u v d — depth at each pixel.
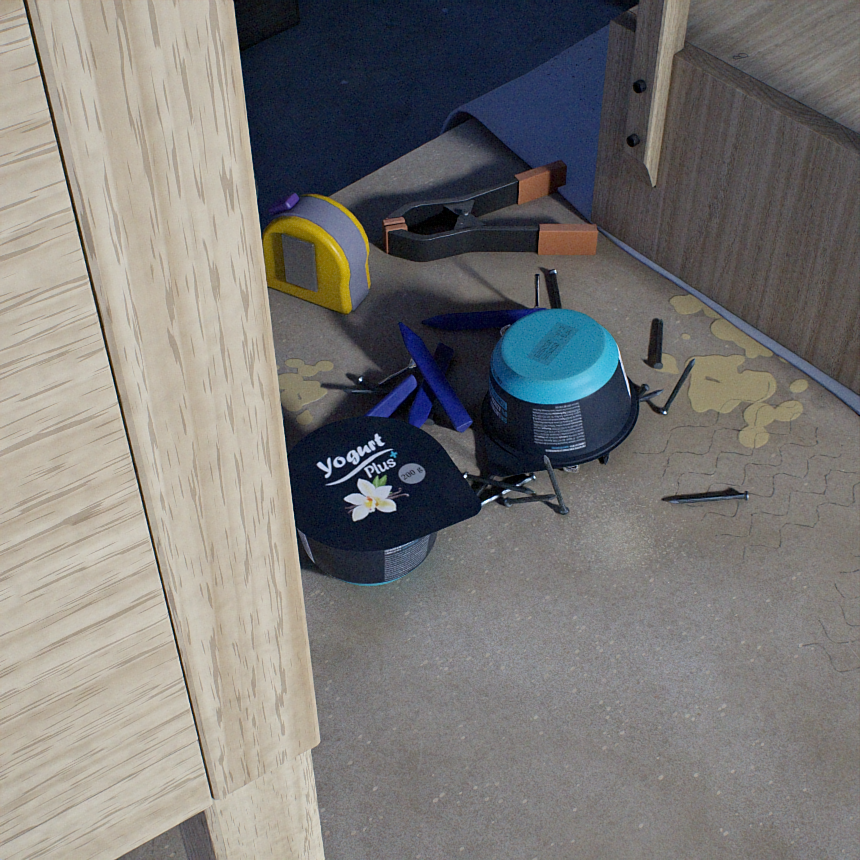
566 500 0.928
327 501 0.849
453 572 0.889
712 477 0.940
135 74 0.122
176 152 0.130
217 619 0.178
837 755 0.802
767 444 0.959
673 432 0.967
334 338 1.031
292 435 0.968
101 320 0.138
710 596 0.876
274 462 0.165
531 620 0.865
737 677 0.837
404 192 1.144
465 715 0.821
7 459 0.142
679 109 0.975
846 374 0.982
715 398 0.987
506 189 1.117
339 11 2.995
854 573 0.887
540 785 0.791
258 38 2.910
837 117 0.904
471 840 0.769
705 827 0.773
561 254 1.090
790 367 1.008
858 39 0.964
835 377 0.992
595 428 0.924
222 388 0.153
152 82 0.124
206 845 0.287
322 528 0.835
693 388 0.994
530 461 0.938
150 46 0.121
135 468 0.154
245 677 0.190
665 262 1.068
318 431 0.887
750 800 0.784
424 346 0.982
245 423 0.158
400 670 0.842
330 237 1.004
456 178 1.155
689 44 0.961
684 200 1.018
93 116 0.122
